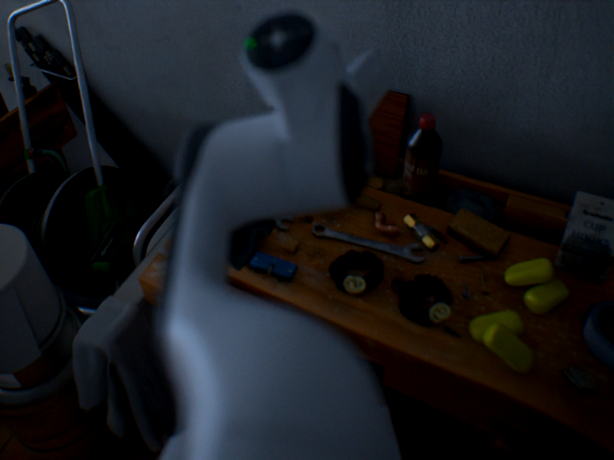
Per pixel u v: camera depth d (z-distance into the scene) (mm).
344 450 226
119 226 1483
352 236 1079
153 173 1870
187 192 437
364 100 634
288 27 448
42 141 1839
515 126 1109
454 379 856
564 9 925
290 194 436
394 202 1156
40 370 1227
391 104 1212
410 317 914
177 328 316
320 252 1063
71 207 1438
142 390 1131
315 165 425
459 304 943
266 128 452
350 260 1020
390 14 1104
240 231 1091
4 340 1104
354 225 1112
